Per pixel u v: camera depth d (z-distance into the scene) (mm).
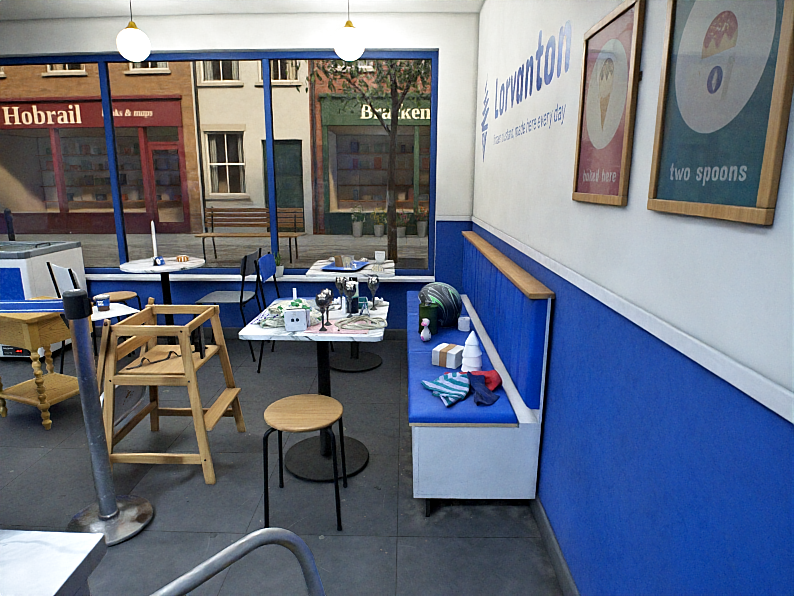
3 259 3501
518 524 2014
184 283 4260
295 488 2248
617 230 1304
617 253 1303
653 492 1097
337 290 4255
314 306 2423
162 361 2341
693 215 929
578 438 1582
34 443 2594
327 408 2026
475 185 3945
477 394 2077
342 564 1799
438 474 2013
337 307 2479
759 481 763
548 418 1915
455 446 1983
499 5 2945
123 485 2249
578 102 1599
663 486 1055
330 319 2267
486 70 3423
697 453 933
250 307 4301
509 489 2025
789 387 706
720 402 866
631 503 1204
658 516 1073
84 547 615
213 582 1708
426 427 1966
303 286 4251
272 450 2564
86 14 3706
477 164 3841
